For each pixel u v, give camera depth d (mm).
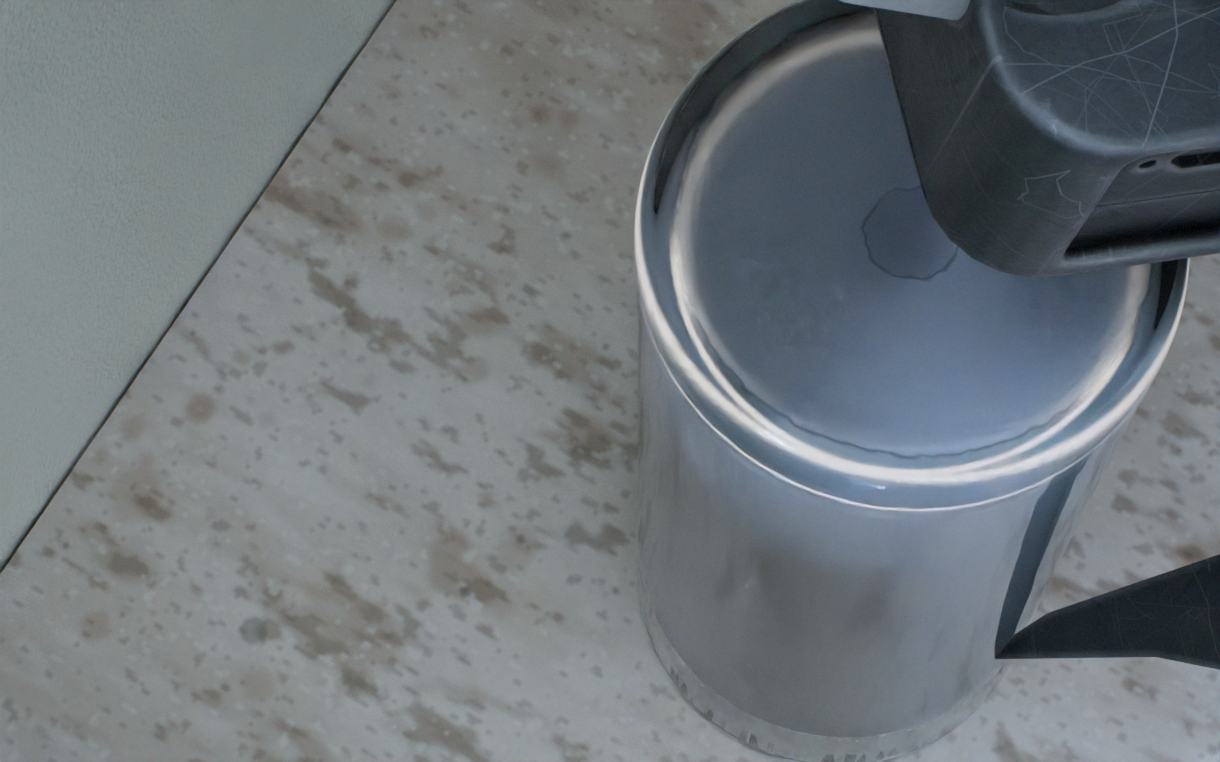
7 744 385
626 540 395
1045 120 201
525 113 413
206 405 399
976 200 216
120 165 356
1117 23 205
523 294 405
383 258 406
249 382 401
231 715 387
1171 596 310
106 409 399
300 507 395
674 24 418
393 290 405
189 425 399
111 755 385
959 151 214
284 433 398
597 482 397
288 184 409
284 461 397
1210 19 207
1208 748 387
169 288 396
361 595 392
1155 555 395
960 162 215
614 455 398
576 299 405
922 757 386
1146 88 204
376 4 414
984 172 212
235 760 385
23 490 385
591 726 387
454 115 413
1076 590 393
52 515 394
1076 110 202
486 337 403
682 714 387
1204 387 402
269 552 393
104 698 387
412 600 392
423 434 399
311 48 398
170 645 389
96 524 394
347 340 403
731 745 386
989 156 210
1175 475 398
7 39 307
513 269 406
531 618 391
